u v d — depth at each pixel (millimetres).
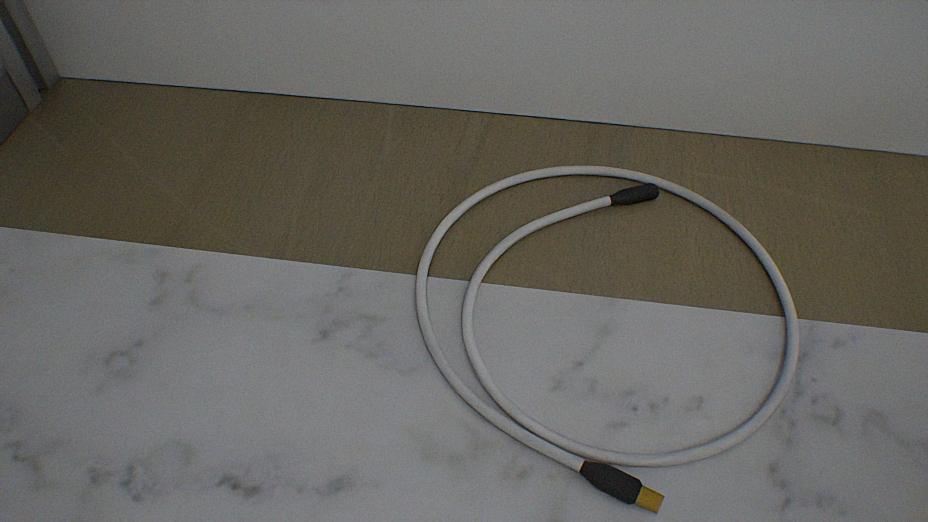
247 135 461
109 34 470
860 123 436
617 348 353
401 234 405
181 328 362
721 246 398
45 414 330
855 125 437
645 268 388
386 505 303
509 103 466
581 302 372
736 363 347
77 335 359
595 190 427
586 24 414
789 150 449
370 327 362
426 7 421
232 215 415
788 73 418
